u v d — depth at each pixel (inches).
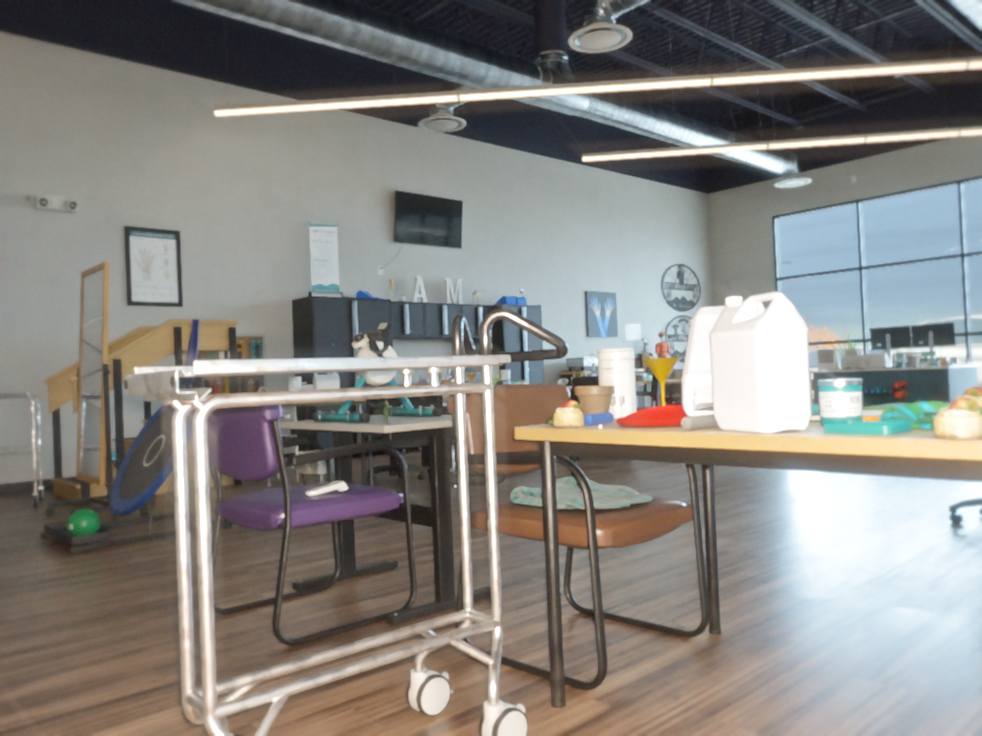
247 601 125.29
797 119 536.24
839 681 84.16
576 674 89.19
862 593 115.69
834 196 518.57
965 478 52.17
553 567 80.65
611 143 512.98
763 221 556.54
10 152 280.73
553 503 80.82
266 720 59.33
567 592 113.37
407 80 402.11
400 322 377.97
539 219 464.29
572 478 101.95
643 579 128.52
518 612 113.46
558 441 79.72
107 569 152.17
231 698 64.25
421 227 400.98
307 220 360.23
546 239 467.71
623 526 86.35
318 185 364.79
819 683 83.85
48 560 162.74
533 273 459.13
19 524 210.09
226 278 333.12
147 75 314.15
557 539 81.00
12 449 247.69
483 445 99.08
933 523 162.62
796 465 60.92
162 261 314.96
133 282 307.13
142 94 312.55
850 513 177.07
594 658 93.95
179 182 321.18
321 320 342.27
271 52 351.21
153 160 314.48
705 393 71.97
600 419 79.84
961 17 421.28
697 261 575.87
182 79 323.62
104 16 303.98
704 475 101.08
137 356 255.50
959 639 95.18
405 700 83.95
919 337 419.23
